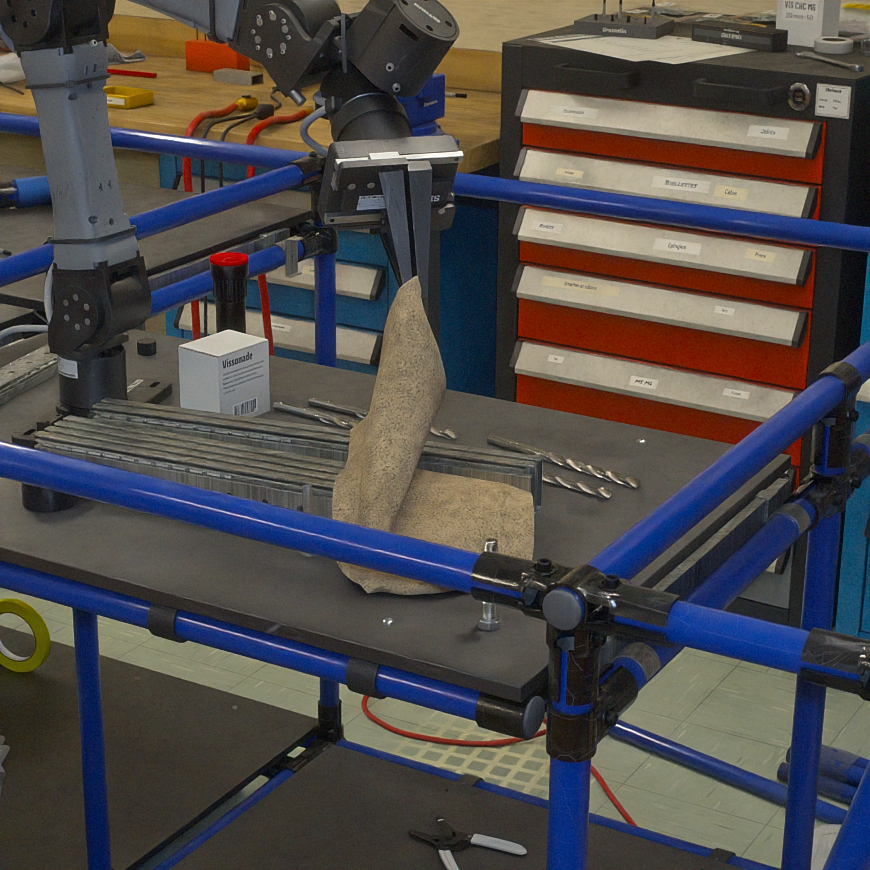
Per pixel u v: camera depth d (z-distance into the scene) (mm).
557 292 3381
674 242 3243
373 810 2586
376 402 1463
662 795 2928
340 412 1823
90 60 1682
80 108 1684
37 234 2438
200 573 1478
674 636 1242
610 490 1624
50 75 1672
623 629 1256
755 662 1221
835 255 3118
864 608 3260
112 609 1486
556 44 3304
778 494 1662
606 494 1625
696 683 3270
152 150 2639
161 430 1679
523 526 1483
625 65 3219
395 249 1467
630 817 2852
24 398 1853
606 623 1283
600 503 1617
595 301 3343
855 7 3433
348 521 1505
